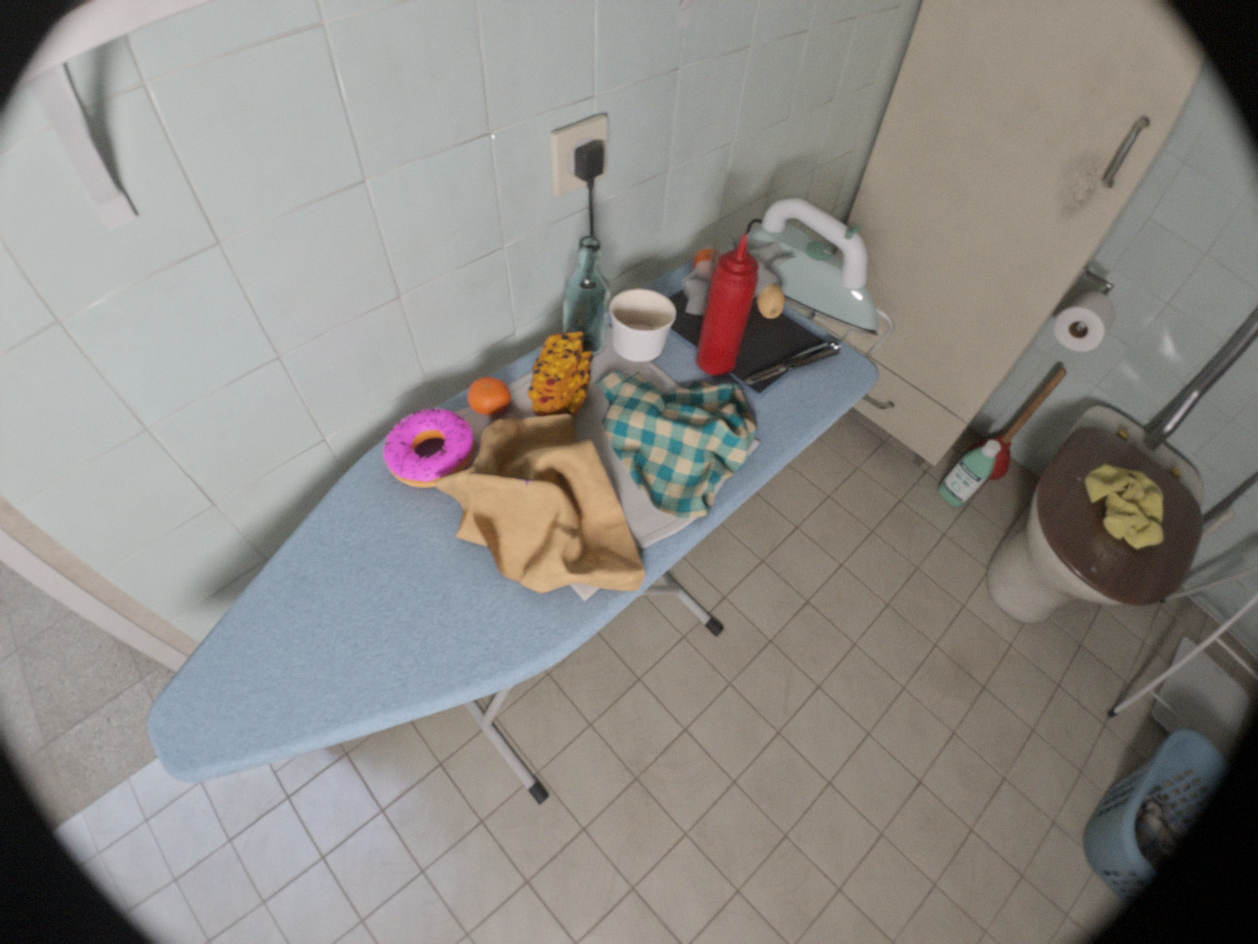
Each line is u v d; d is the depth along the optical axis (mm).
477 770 1266
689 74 805
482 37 573
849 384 831
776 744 1323
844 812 1237
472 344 846
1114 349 1435
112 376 518
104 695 1289
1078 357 1522
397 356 763
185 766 505
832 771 1289
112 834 1103
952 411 1545
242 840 1141
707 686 1397
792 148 1112
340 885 1110
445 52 558
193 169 466
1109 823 1091
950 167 1220
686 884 1148
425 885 1123
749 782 1273
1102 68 907
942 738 1333
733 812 1235
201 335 561
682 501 699
